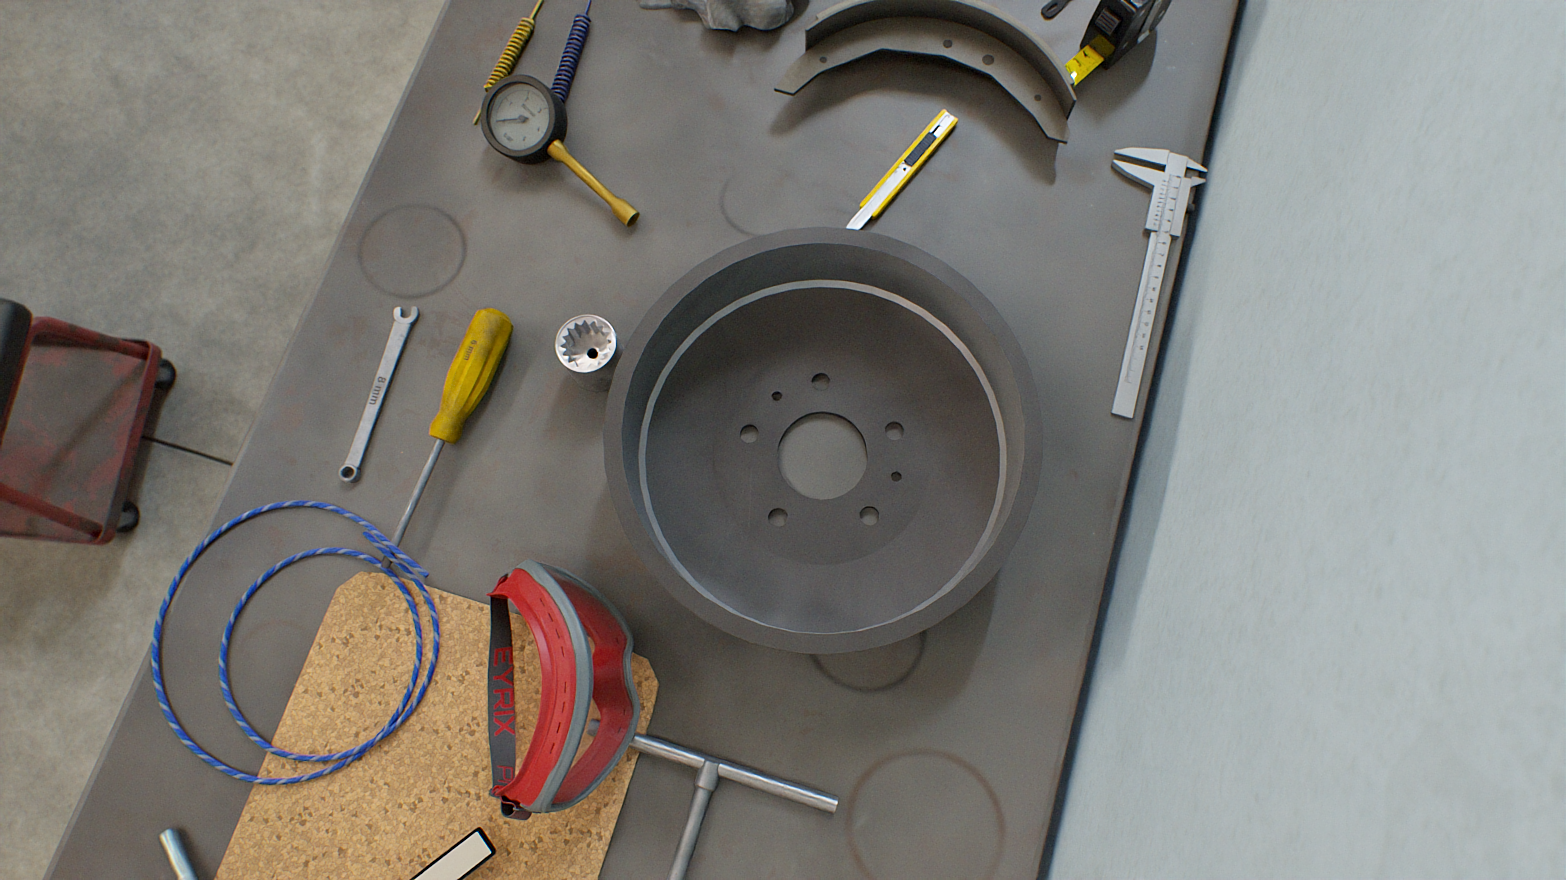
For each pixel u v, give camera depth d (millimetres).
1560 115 316
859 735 647
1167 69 768
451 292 725
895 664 658
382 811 633
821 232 650
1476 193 353
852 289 709
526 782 575
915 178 746
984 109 760
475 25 781
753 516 677
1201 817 431
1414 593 319
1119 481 688
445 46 776
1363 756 321
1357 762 323
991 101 762
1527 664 258
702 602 591
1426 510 326
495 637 643
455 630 660
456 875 604
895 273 670
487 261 731
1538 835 238
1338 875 315
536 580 607
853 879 625
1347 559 369
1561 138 312
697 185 745
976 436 686
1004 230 735
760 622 651
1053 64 713
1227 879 390
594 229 737
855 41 744
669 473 681
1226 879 391
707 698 653
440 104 763
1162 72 767
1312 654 374
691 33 778
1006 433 671
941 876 625
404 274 728
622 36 777
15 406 1522
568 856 625
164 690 656
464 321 719
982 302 637
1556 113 318
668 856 629
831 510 677
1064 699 652
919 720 649
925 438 690
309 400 705
